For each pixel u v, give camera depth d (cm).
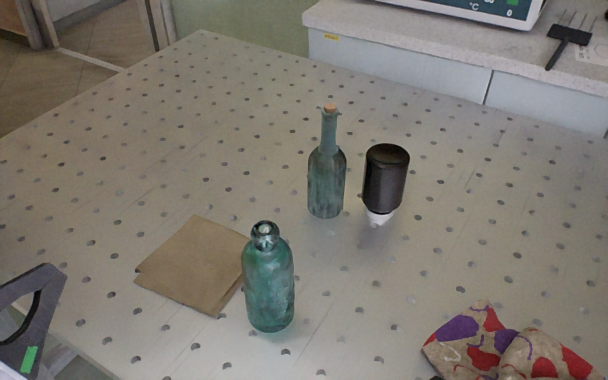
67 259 72.6
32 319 37.4
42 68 294.1
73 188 84.7
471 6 112.1
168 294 67.1
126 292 67.9
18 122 249.7
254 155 91.3
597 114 101.7
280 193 83.1
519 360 55.7
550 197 81.6
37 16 301.5
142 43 318.3
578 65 99.7
